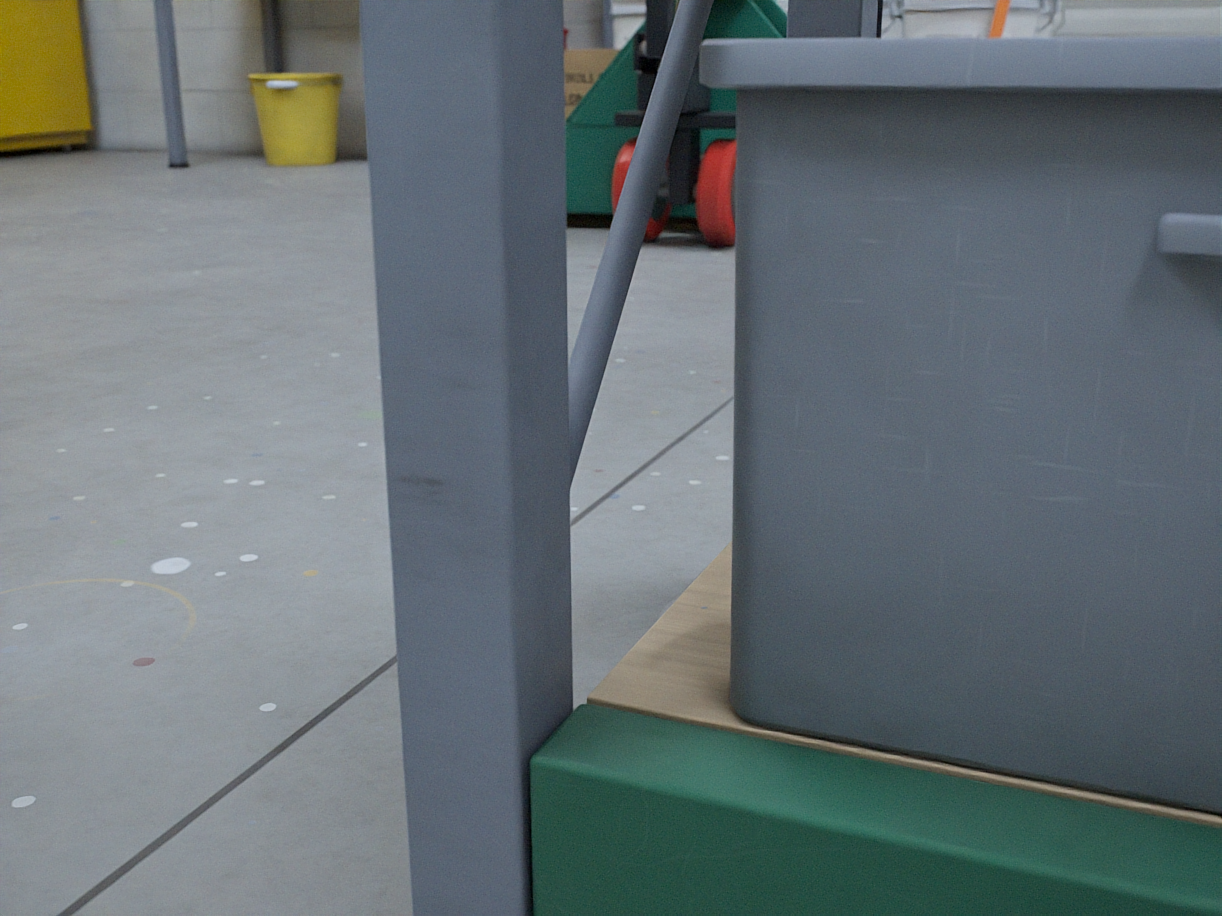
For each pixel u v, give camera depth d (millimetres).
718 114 2118
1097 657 347
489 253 340
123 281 1916
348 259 2105
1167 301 314
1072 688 352
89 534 900
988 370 336
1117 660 345
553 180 361
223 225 2541
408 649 387
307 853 539
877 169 333
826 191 339
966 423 342
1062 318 325
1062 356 328
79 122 4495
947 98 321
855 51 317
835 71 320
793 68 324
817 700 383
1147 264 314
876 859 346
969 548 352
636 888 380
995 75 306
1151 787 351
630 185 471
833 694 381
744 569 382
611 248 461
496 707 381
